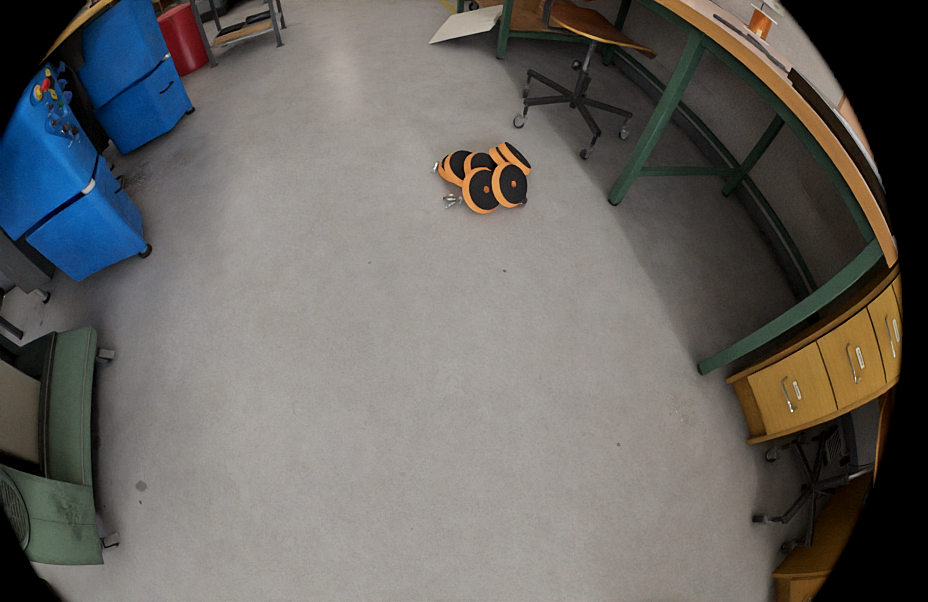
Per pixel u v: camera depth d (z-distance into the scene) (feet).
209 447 2.538
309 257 3.347
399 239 3.458
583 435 2.693
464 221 3.581
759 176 3.624
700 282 3.397
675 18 1.881
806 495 1.893
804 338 1.888
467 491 2.503
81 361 2.319
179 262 3.308
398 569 2.236
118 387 2.682
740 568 2.060
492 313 3.141
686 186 4.108
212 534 2.231
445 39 5.339
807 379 1.842
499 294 3.226
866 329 1.183
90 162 2.216
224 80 5.107
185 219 3.573
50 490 1.428
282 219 3.554
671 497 2.444
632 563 2.221
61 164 1.815
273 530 2.302
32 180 1.674
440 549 2.311
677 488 2.474
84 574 1.761
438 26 6.023
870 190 0.776
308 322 3.053
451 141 4.154
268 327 3.020
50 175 1.803
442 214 3.613
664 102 2.481
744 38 1.503
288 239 3.439
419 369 2.905
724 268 3.514
